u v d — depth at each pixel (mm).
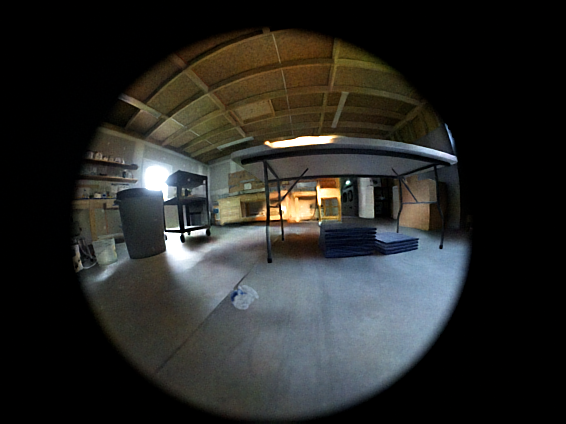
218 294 462
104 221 1255
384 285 376
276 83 1450
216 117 2206
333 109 1953
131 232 771
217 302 409
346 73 1026
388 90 1043
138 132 1669
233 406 81
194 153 3588
